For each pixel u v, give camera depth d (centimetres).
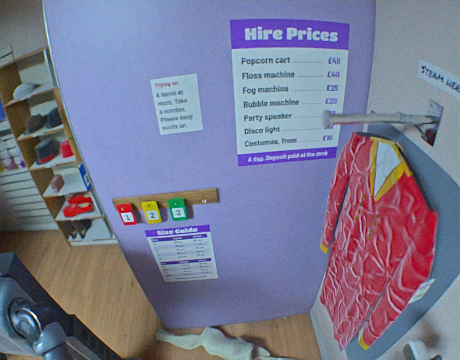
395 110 73.6
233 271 141.7
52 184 204.7
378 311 69.3
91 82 76.5
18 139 172.6
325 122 55.4
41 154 191.2
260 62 79.1
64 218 227.9
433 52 49.4
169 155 96.4
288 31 73.3
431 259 48.0
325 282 123.5
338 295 110.7
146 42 71.6
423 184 63.3
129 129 88.5
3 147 197.0
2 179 225.1
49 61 145.2
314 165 104.9
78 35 66.3
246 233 124.4
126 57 73.6
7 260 62.7
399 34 61.1
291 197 113.8
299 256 139.7
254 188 109.0
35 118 176.8
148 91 81.3
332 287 117.5
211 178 104.2
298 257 140.1
